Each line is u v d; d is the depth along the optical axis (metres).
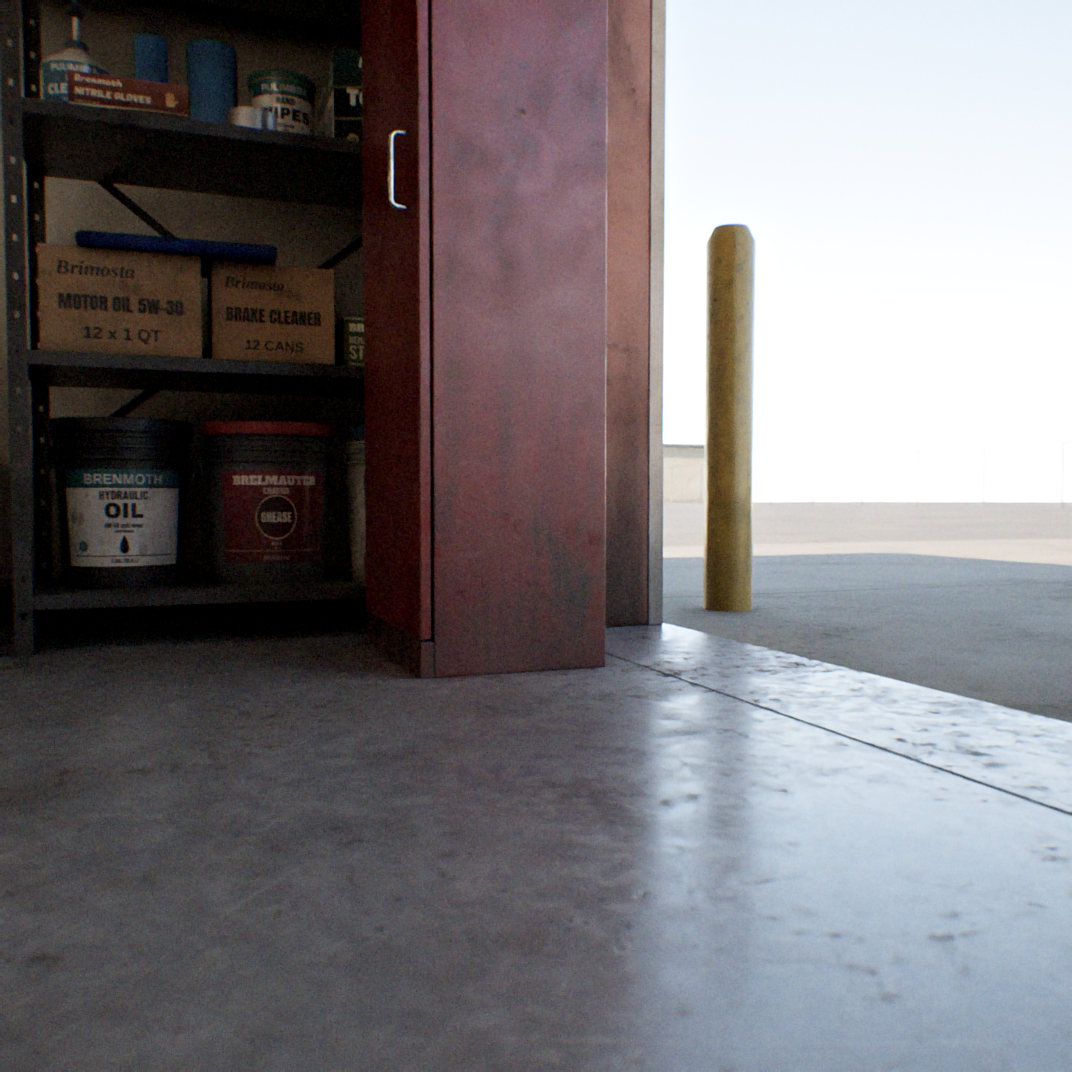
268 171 2.373
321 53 2.852
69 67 2.225
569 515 1.868
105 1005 0.636
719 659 1.993
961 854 0.905
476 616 1.811
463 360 1.784
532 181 1.818
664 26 2.487
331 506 2.886
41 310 2.163
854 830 0.969
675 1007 0.632
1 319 2.568
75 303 2.185
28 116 2.041
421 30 1.740
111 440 2.181
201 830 0.968
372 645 2.181
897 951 0.711
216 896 0.808
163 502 2.255
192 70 2.351
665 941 0.726
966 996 0.648
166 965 0.690
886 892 0.817
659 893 0.814
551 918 0.765
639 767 1.193
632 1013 0.625
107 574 2.205
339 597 2.275
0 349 2.571
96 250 2.195
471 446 1.796
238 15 2.743
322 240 2.843
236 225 2.761
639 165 2.479
